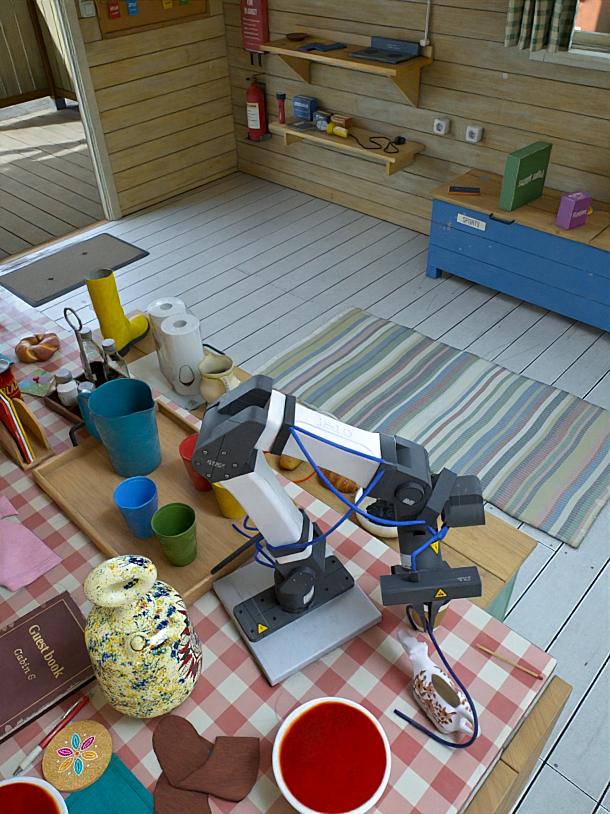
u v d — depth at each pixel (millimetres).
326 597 1068
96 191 4413
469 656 1013
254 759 902
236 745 911
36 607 1102
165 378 2068
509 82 3012
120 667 828
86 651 1014
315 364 2844
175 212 4118
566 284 2881
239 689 984
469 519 880
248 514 913
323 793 809
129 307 3261
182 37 3858
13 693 967
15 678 984
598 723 1660
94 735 930
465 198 3055
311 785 816
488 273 3133
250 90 4013
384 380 2745
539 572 2009
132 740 932
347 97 3672
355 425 2529
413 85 3295
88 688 992
